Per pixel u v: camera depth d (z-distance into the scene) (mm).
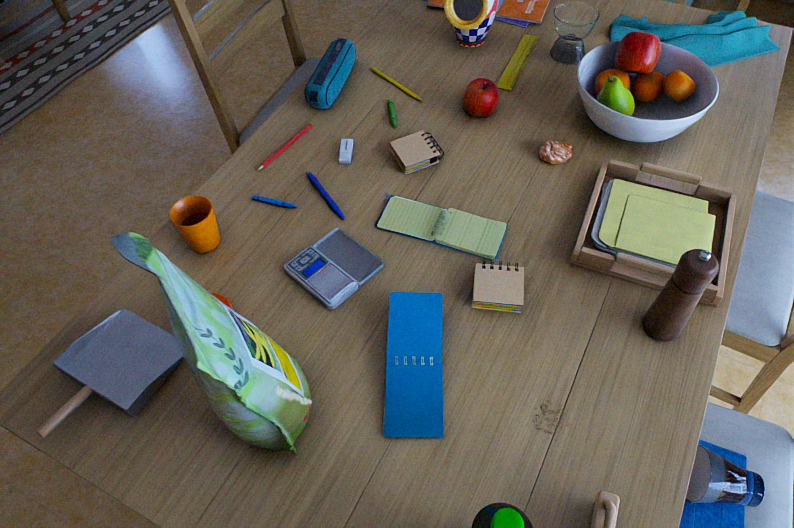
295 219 1059
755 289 1270
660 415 814
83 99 2527
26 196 2187
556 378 853
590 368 861
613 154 1126
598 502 712
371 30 1413
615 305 923
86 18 2908
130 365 891
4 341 1811
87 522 1481
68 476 1553
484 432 810
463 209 1057
